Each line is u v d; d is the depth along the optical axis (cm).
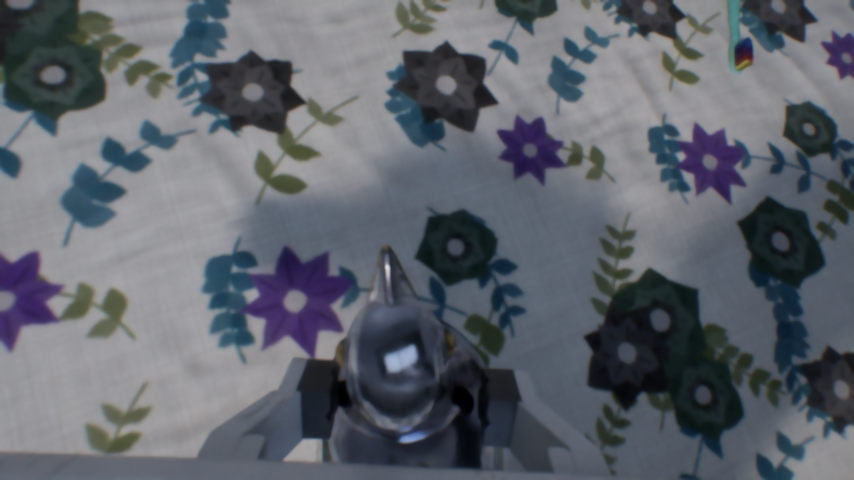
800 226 34.7
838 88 38.9
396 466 9.6
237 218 26.9
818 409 31.4
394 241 28.4
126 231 25.6
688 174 33.9
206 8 29.6
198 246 26.1
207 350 25.0
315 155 28.7
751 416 30.3
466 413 14.6
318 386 12.9
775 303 32.7
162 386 24.2
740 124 36.0
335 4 31.5
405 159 29.8
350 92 30.2
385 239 28.3
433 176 29.9
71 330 24.0
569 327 29.3
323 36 30.8
